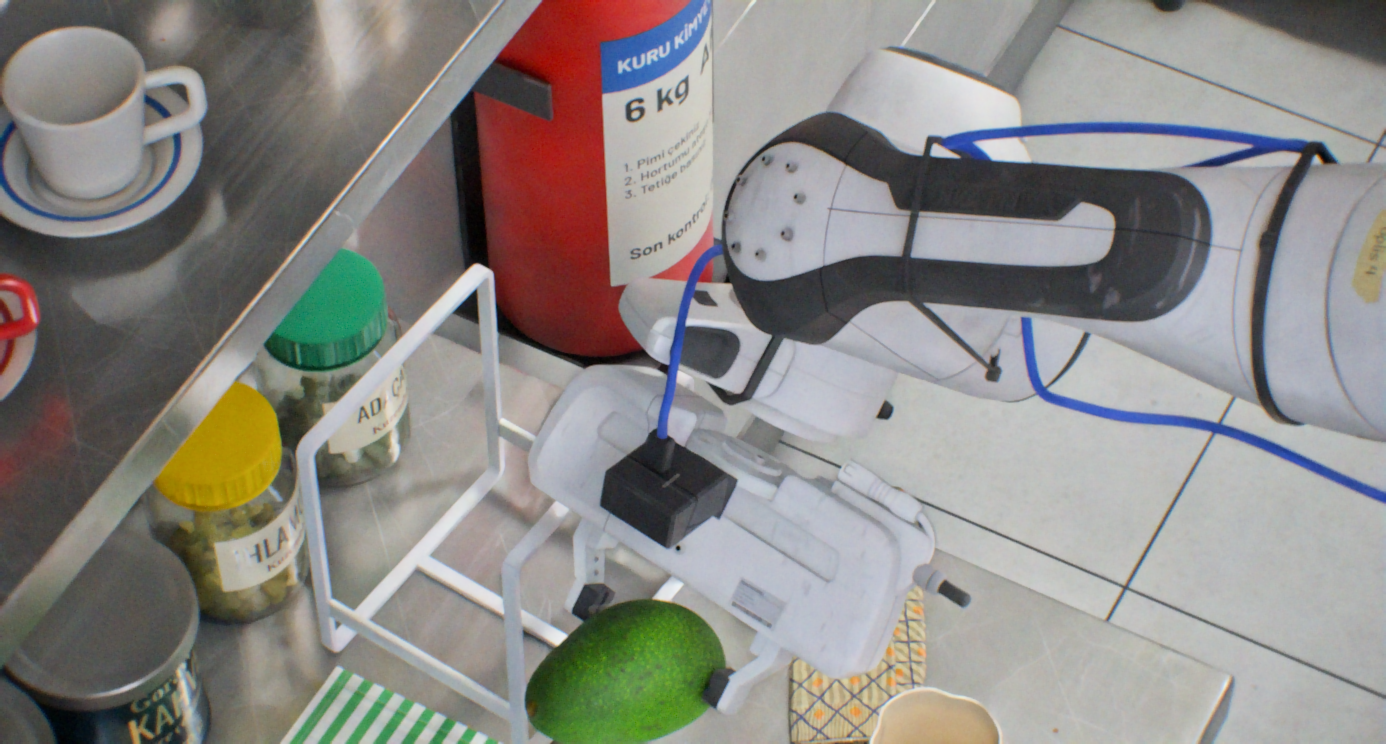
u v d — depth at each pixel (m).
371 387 1.792
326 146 1.520
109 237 1.486
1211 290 1.326
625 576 1.937
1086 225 1.352
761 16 2.656
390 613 1.922
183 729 1.832
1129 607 2.997
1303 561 3.027
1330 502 3.068
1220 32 3.444
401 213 2.184
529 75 2.042
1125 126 1.378
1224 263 1.325
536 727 1.632
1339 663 2.958
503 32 1.591
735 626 1.915
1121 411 1.436
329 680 1.889
